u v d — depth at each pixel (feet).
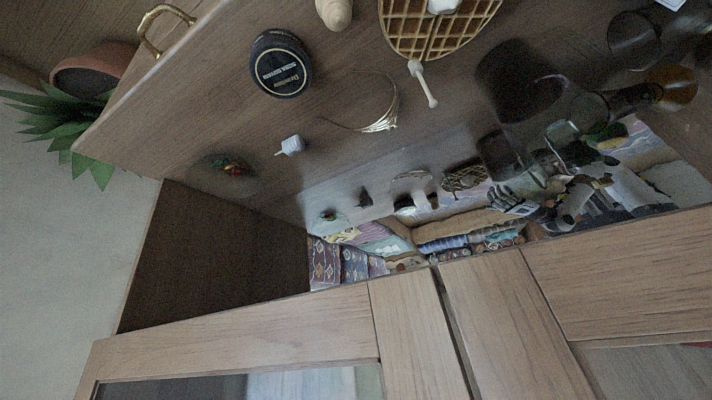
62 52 3.100
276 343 0.694
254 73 1.047
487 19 1.068
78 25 2.874
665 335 0.371
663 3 0.849
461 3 1.002
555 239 0.473
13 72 3.048
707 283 0.363
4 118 2.858
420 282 0.564
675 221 0.403
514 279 0.479
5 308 2.417
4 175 2.708
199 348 0.841
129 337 1.086
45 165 3.025
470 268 0.524
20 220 2.696
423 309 0.539
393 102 1.466
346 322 0.616
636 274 0.402
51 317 2.651
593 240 0.444
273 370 0.679
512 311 0.462
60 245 2.899
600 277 0.421
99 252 3.188
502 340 0.453
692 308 0.361
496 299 0.481
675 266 0.384
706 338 0.352
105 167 2.990
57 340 2.632
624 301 0.397
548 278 0.455
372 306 0.598
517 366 0.429
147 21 1.180
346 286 0.654
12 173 2.765
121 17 2.866
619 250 0.422
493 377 0.439
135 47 3.142
